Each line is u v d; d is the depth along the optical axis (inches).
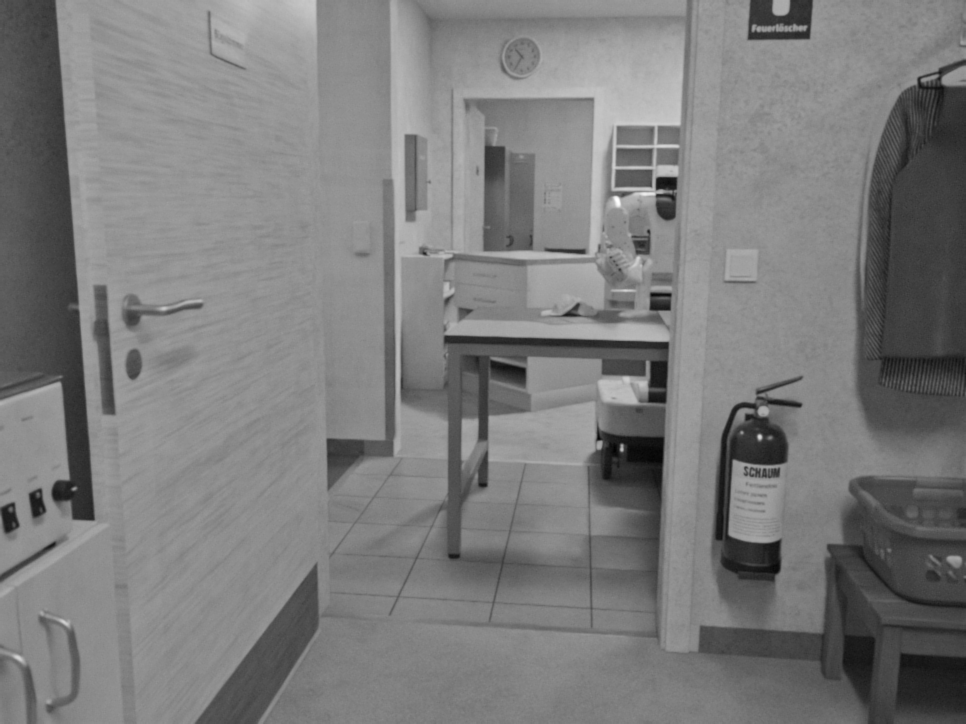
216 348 66.90
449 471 116.01
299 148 84.90
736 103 83.86
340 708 82.81
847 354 86.83
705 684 87.72
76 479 77.87
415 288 224.70
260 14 73.88
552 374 206.95
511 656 92.72
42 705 45.16
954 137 72.45
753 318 87.25
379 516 134.28
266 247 76.83
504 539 125.48
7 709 42.38
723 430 85.63
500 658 92.28
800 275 86.00
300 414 87.64
